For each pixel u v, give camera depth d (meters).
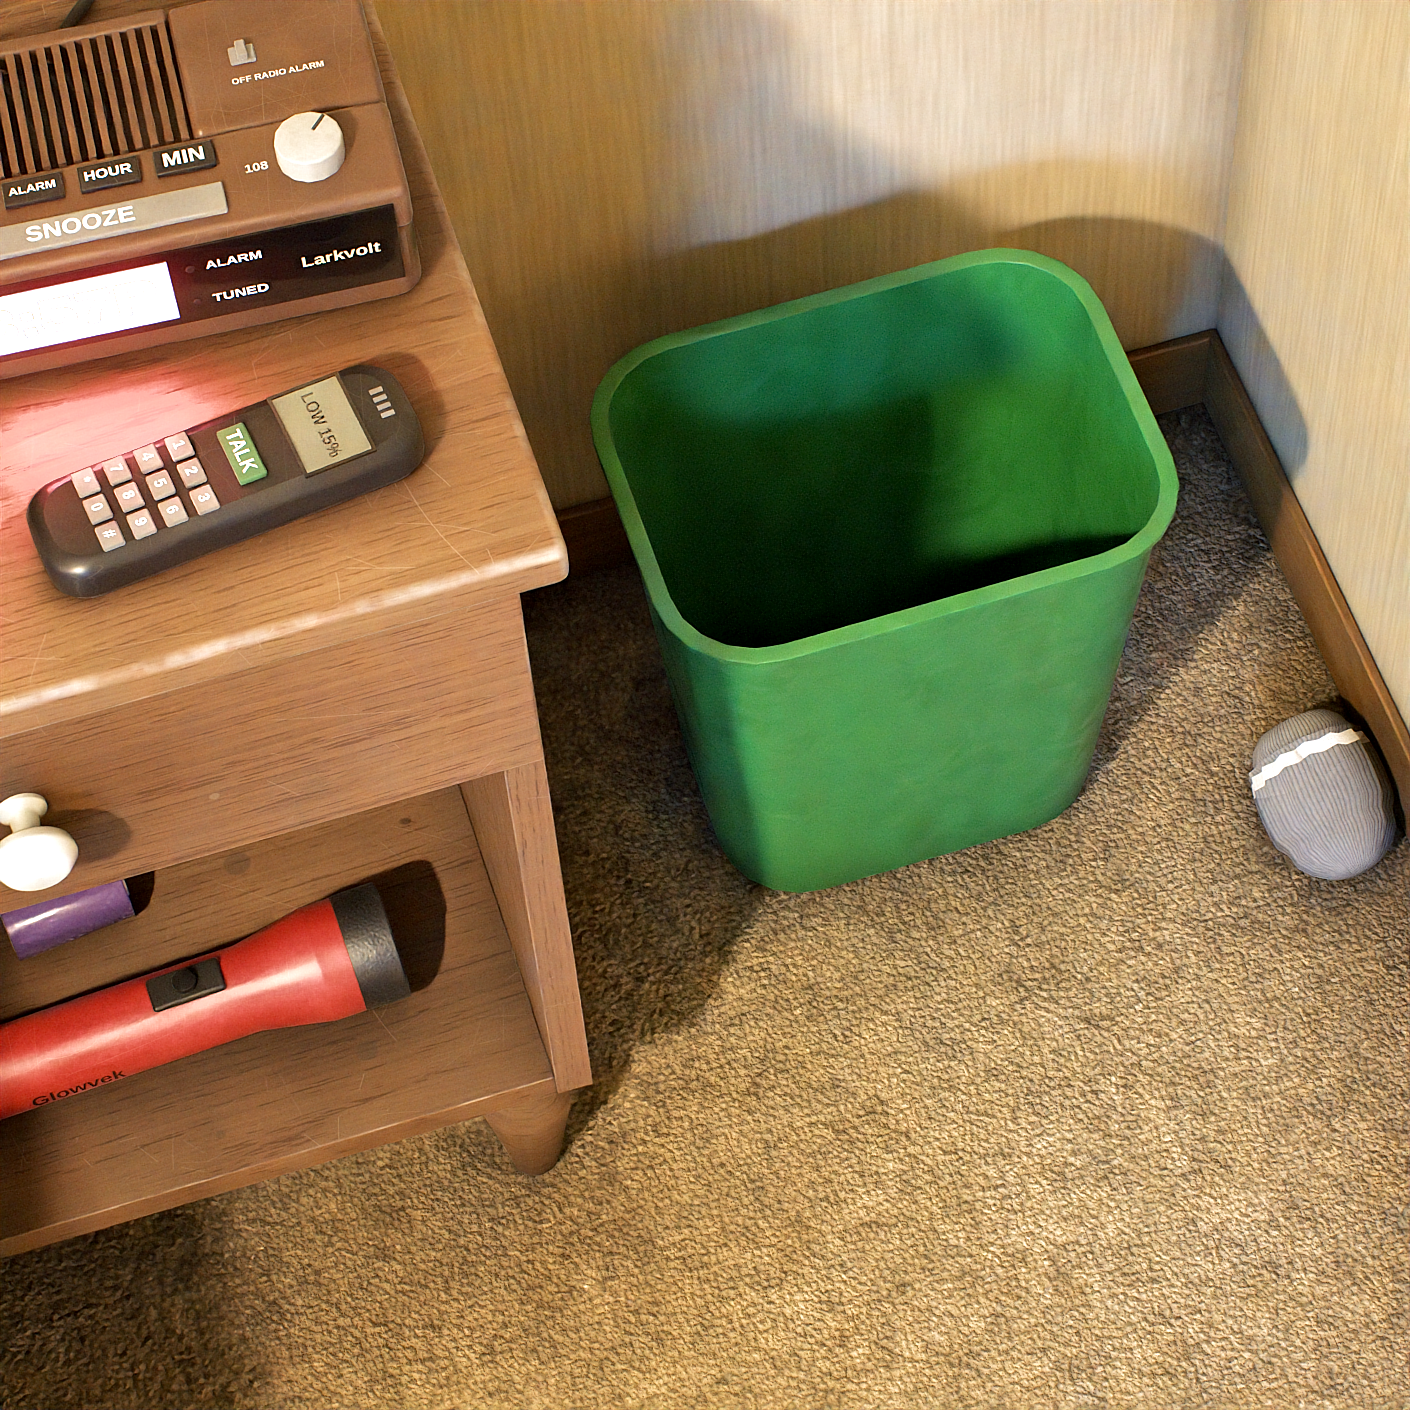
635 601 2.274
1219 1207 2.066
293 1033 1.985
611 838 2.195
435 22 1.891
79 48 1.600
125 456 1.546
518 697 1.650
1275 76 2.046
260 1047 1.982
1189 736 2.212
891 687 1.987
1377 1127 2.085
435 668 1.615
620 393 2.009
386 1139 1.966
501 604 1.593
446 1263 2.069
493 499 1.554
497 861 1.932
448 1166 2.097
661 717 2.233
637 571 2.284
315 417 1.550
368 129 1.564
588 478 2.221
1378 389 2.026
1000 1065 2.113
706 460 2.089
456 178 1.985
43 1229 1.937
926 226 2.128
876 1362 2.030
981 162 2.098
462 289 1.608
